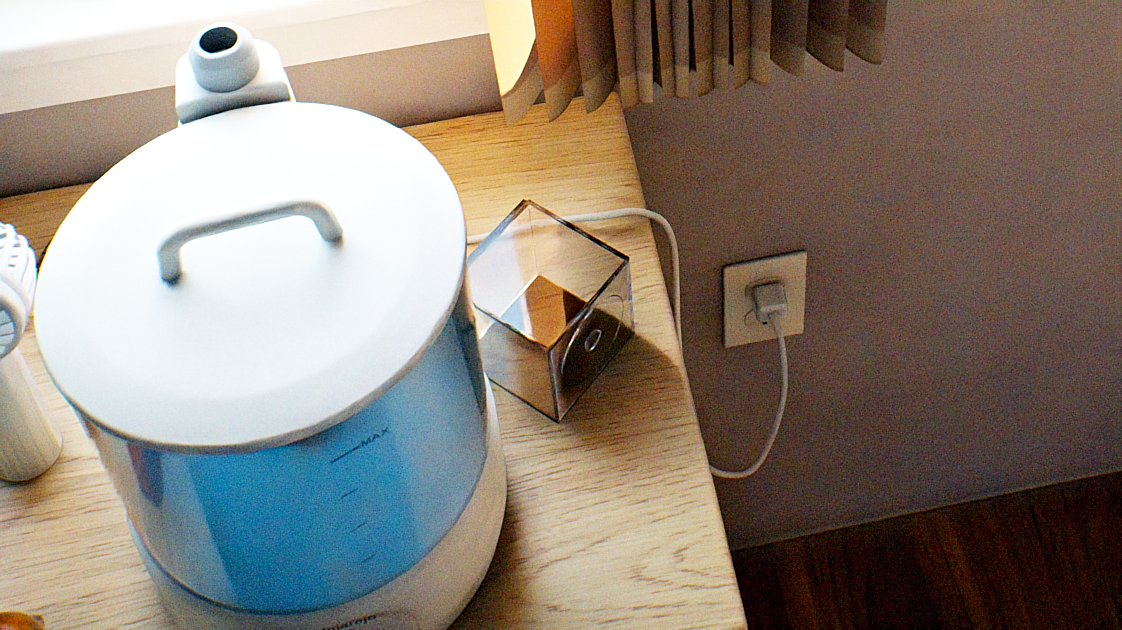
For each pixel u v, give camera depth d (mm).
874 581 1721
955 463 1719
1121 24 1299
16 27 1052
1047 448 1737
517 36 1044
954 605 1704
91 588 966
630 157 1169
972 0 1245
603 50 1070
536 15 1022
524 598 956
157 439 744
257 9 1062
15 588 968
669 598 954
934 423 1656
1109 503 1777
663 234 1359
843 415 1610
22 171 1158
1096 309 1575
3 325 905
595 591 958
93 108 1132
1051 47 1301
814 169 1343
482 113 1216
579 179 1156
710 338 1475
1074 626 1690
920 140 1346
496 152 1173
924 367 1582
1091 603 1705
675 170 1307
